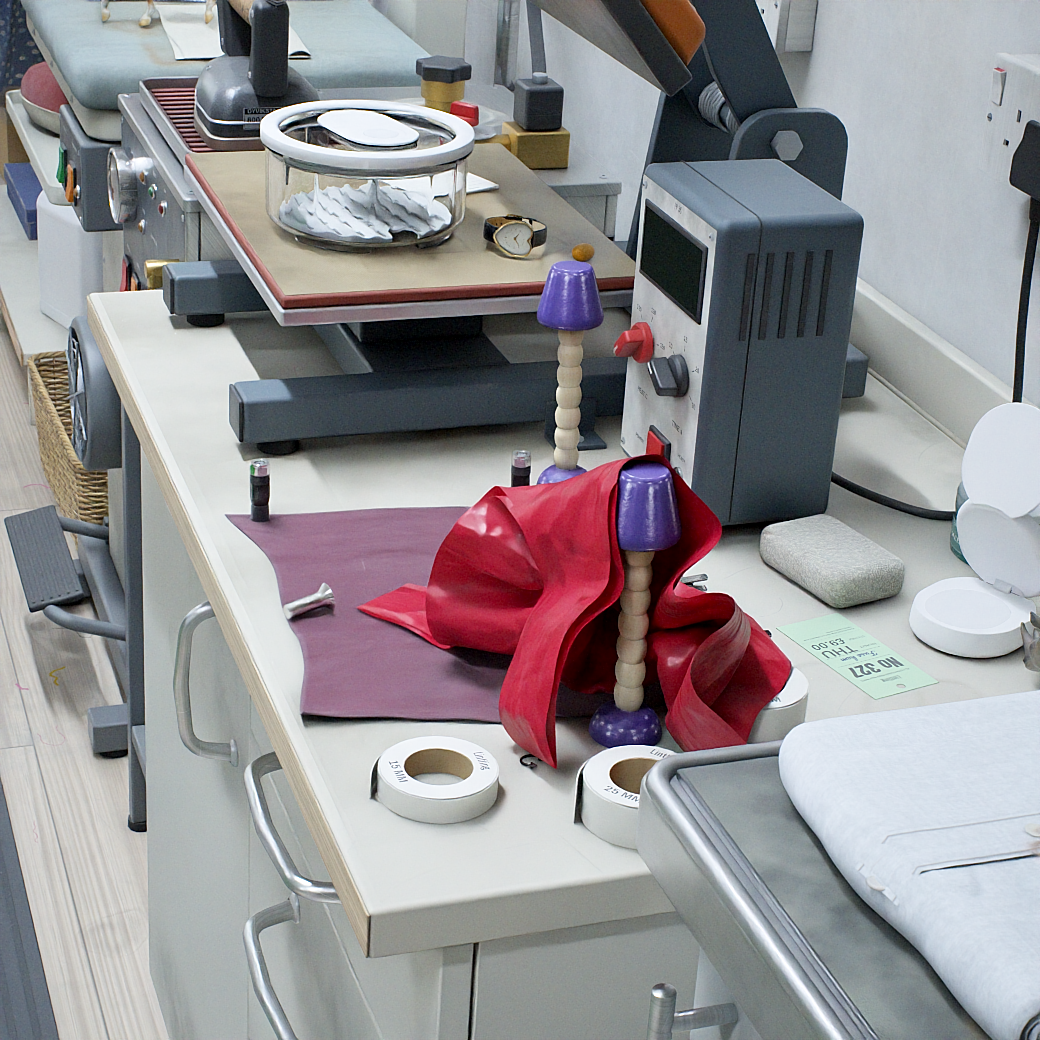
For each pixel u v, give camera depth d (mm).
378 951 1098
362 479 1558
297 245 1606
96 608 2963
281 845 1304
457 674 1307
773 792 1022
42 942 2384
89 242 3591
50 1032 2241
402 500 1529
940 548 1511
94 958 2364
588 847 1150
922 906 893
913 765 984
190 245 1940
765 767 1042
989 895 893
